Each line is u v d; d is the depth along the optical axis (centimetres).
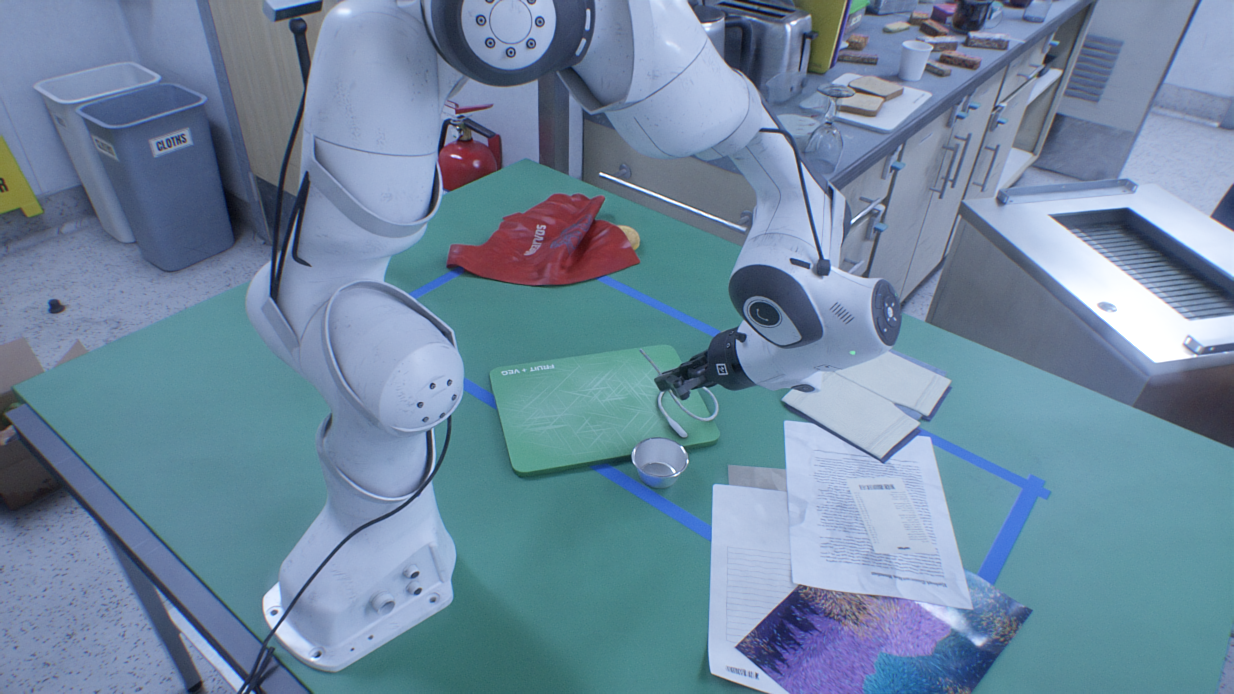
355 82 62.7
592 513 105.8
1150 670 90.9
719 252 158.0
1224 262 167.5
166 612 157.1
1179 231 177.3
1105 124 364.1
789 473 112.4
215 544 99.9
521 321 138.1
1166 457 117.6
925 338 138.3
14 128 289.2
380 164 65.5
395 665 88.2
